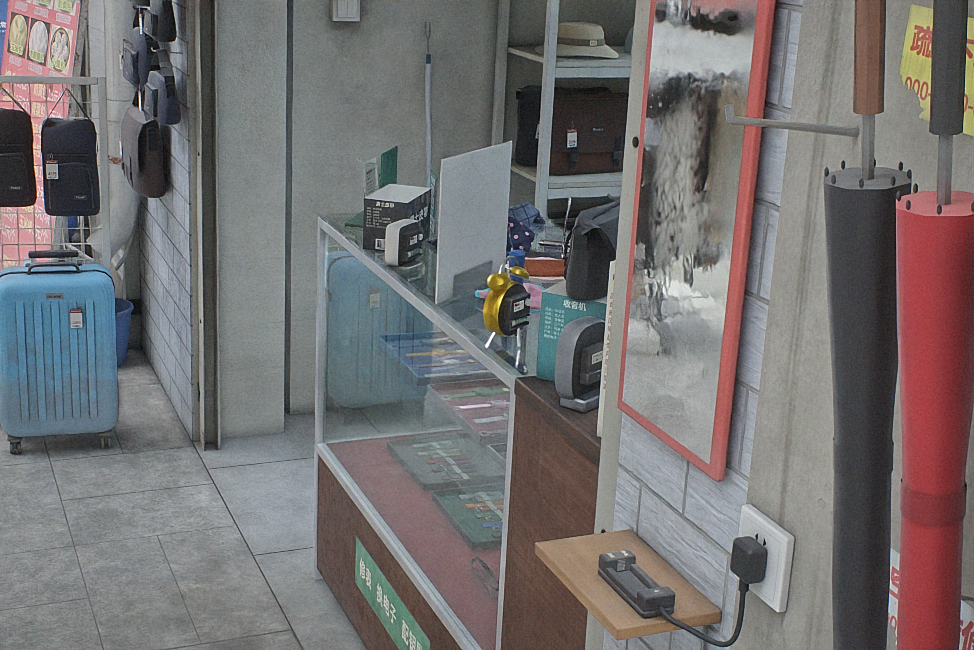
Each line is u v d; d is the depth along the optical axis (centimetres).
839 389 109.3
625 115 457.8
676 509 162.2
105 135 447.7
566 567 162.1
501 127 470.7
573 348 215.4
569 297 224.8
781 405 141.0
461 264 274.5
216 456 439.0
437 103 463.8
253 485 419.6
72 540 380.1
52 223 491.6
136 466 428.7
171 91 408.3
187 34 411.5
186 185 427.8
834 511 114.1
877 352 106.6
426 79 454.7
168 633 336.2
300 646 333.8
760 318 143.4
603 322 220.6
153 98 412.7
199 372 440.6
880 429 109.3
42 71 501.9
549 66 429.9
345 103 451.7
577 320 218.4
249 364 449.2
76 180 435.3
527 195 486.4
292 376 472.5
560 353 216.6
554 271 293.5
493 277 242.9
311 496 414.2
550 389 228.2
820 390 134.7
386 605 310.1
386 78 454.5
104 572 363.5
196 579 362.4
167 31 406.4
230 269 437.5
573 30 441.8
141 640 332.5
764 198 141.2
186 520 395.0
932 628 106.2
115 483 416.2
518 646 240.5
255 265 440.3
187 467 429.9
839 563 114.6
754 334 144.6
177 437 452.1
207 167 421.9
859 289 104.7
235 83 421.2
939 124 94.5
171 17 405.8
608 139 456.7
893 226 102.9
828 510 134.8
